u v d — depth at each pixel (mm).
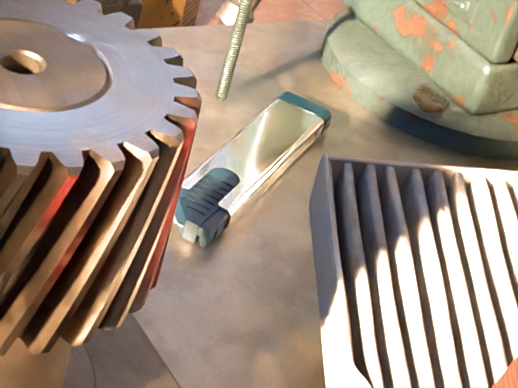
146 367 354
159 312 410
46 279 245
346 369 351
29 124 239
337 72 597
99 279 260
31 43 269
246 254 453
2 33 269
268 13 2763
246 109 551
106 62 271
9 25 273
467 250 401
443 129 564
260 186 480
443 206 410
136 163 243
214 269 440
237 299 428
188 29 608
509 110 579
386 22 606
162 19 2356
